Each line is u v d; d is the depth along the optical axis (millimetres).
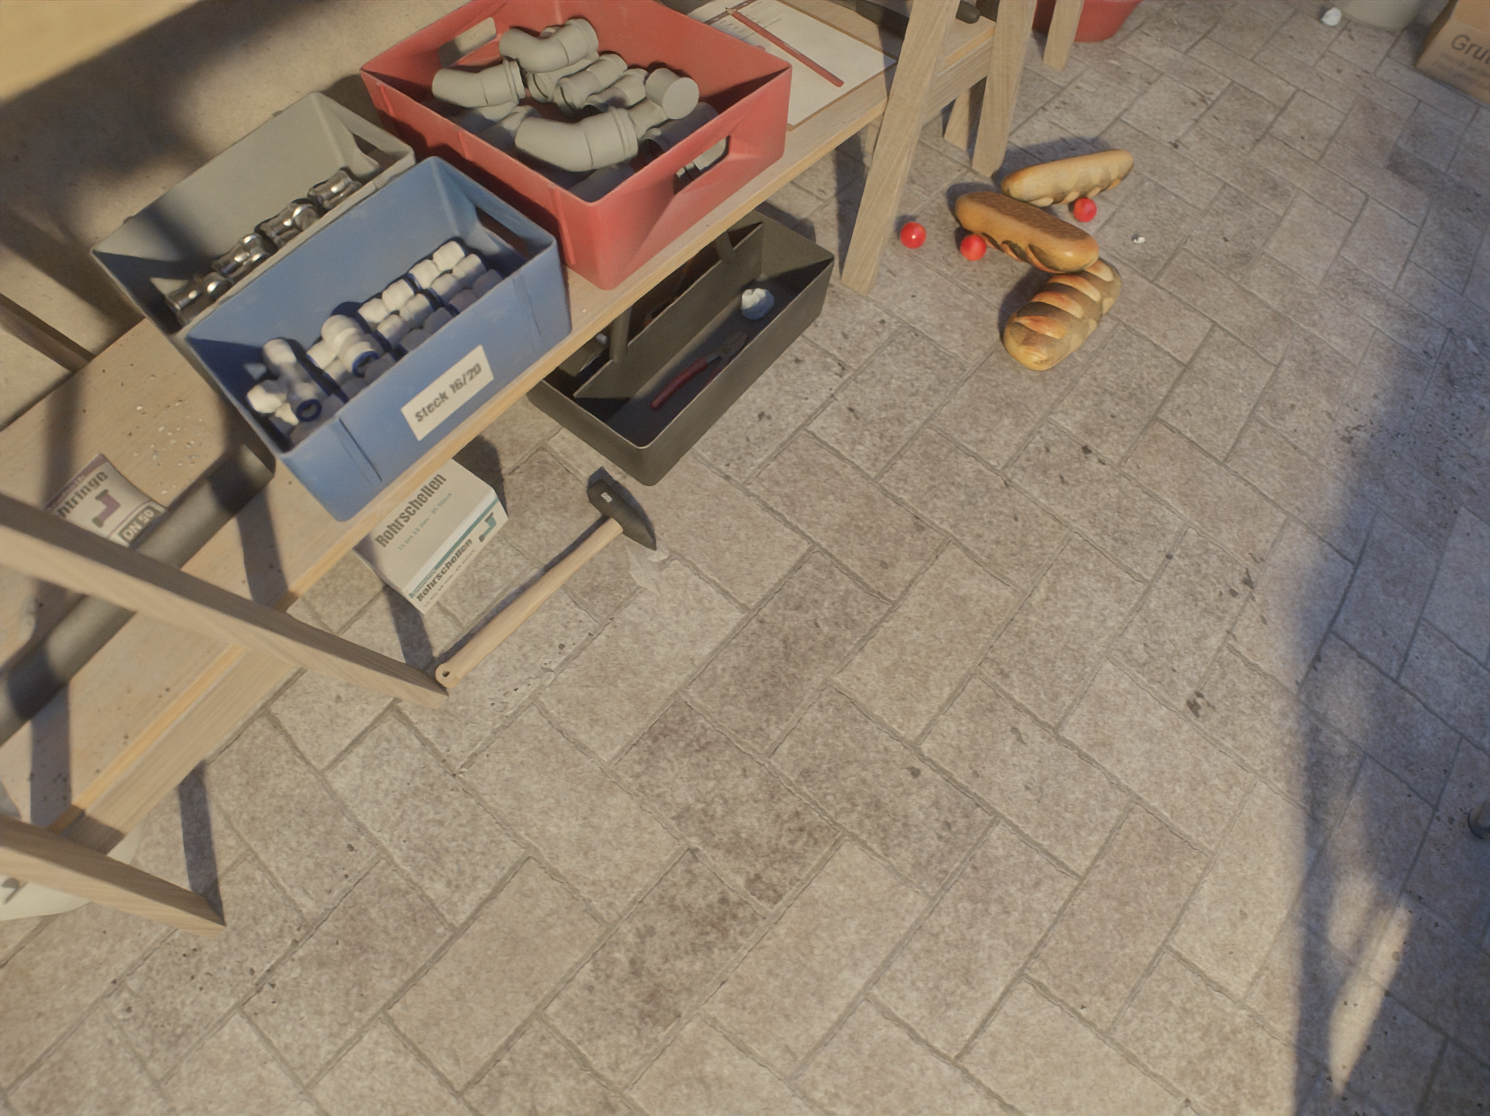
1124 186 1362
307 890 825
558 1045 774
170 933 790
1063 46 1457
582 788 894
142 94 799
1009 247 1191
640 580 1003
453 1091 745
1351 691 967
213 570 677
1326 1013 795
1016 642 986
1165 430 1132
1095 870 869
